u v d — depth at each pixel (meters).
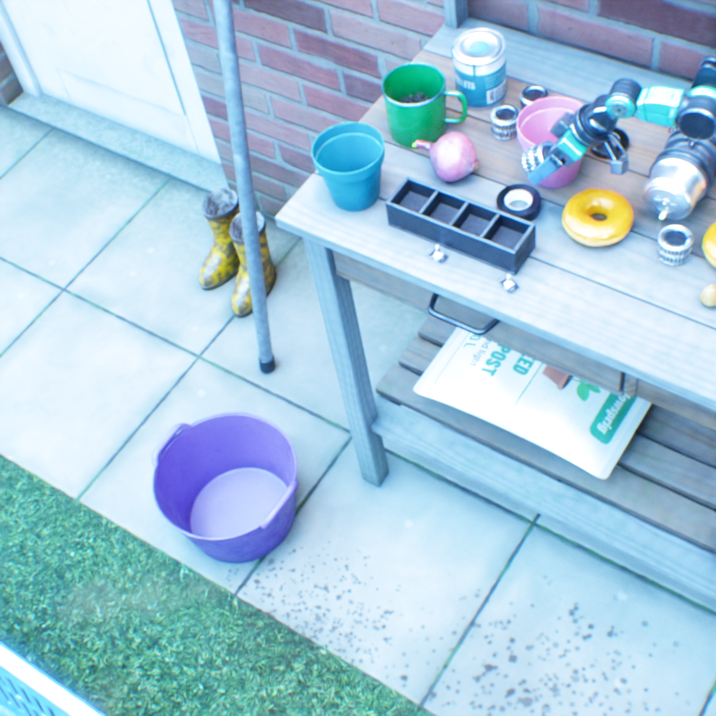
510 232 1.659
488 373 2.197
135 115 3.149
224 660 2.255
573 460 2.104
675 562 2.012
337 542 2.376
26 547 2.466
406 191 1.724
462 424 2.239
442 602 2.267
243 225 2.345
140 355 2.740
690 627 2.172
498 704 2.133
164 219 3.001
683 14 1.759
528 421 2.140
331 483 2.461
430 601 2.272
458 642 2.214
